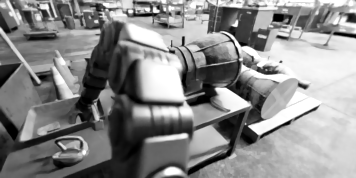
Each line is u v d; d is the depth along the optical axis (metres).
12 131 0.959
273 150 1.287
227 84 0.982
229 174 1.107
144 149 0.107
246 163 1.183
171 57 0.158
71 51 3.434
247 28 3.733
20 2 6.478
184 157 0.128
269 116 1.432
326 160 1.215
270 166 1.165
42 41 4.120
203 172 1.117
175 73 0.147
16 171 0.581
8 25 4.823
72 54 3.264
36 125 0.781
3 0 4.913
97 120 0.407
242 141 1.362
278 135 1.428
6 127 0.931
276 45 4.119
